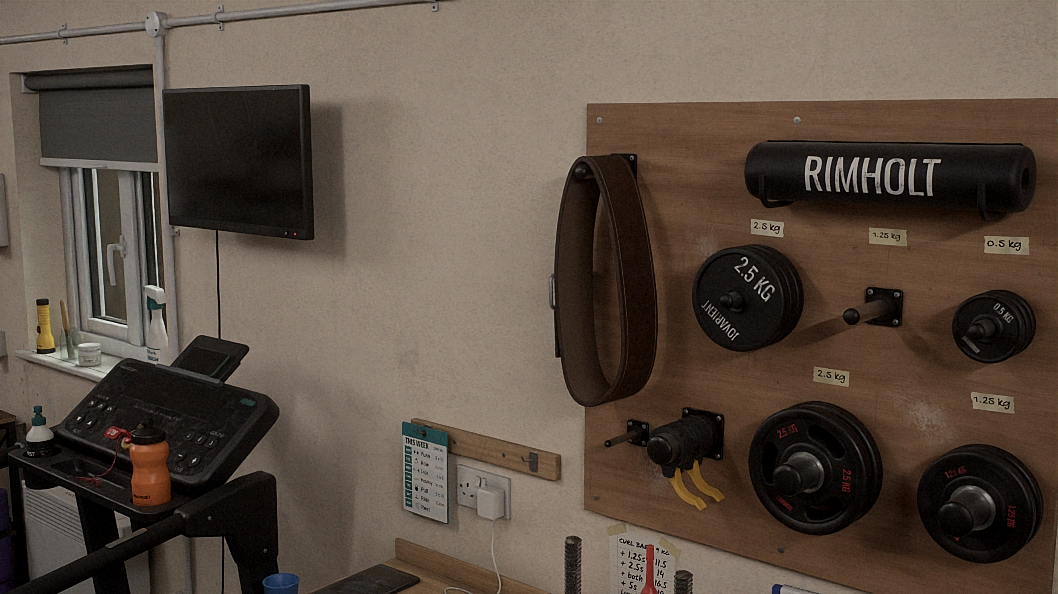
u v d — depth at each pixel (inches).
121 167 127.19
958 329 59.50
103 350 141.22
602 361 79.60
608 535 82.16
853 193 61.60
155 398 98.49
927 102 61.91
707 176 71.94
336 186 98.03
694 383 74.59
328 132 97.85
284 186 94.63
